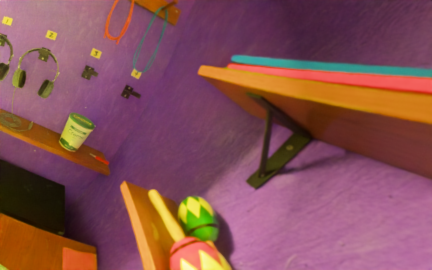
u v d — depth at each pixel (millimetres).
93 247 483
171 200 295
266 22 145
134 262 312
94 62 617
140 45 525
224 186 186
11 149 902
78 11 562
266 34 146
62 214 663
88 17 558
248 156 158
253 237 107
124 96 619
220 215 172
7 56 724
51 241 487
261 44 157
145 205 264
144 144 529
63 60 657
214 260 95
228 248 133
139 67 558
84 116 714
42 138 693
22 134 674
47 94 643
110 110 664
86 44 602
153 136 492
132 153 586
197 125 308
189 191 267
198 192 241
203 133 282
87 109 698
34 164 893
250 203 130
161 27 465
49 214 650
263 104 104
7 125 702
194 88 346
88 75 642
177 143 366
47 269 395
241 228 128
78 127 609
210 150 247
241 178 159
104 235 505
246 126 174
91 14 550
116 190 584
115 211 523
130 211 260
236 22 214
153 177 416
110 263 391
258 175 129
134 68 549
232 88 143
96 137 729
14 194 704
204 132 279
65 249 462
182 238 151
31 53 687
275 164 111
